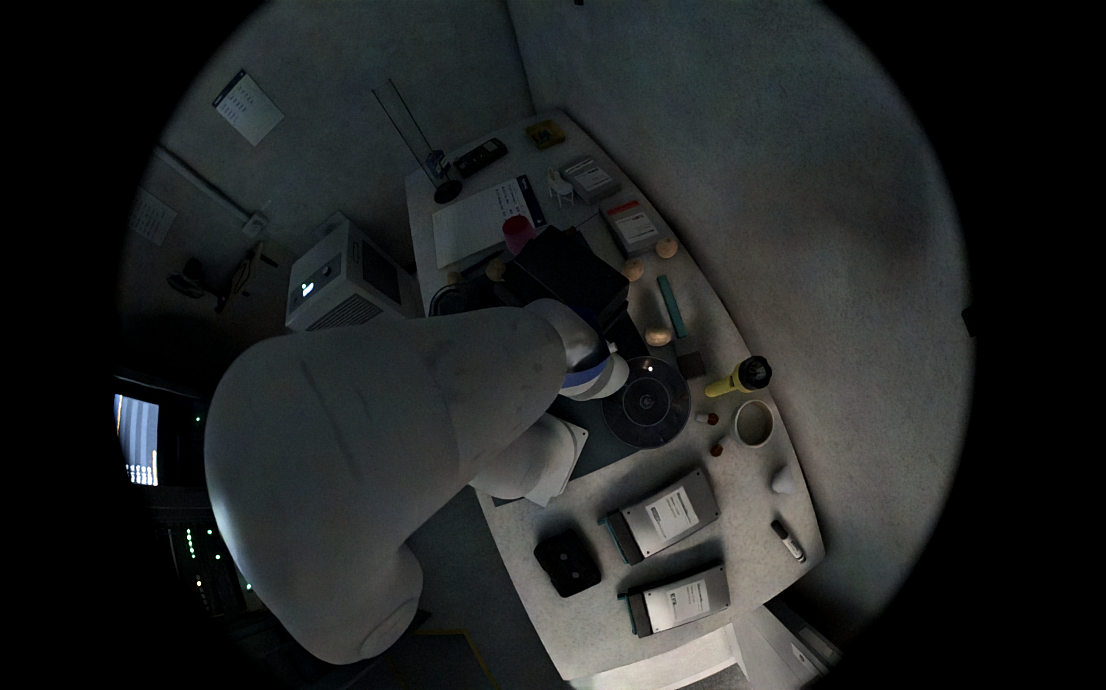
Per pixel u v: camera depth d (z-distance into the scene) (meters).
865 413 0.237
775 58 0.163
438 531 1.313
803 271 0.300
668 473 0.454
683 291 0.551
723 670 0.738
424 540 1.306
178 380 1.291
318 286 0.993
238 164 0.675
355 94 0.762
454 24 0.677
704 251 0.541
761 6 0.126
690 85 0.316
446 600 1.170
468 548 1.259
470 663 1.004
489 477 0.242
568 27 0.482
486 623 1.096
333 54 0.571
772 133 0.239
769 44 0.156
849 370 0.259
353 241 1.091
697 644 0.853
